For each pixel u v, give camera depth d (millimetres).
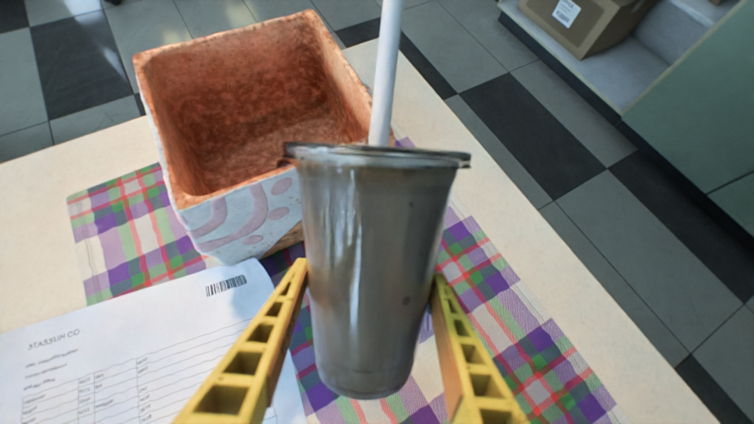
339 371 118
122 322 261
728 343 1015
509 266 304
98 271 279
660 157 1286
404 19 1629
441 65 1496
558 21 1411
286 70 324
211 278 280
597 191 1239
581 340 280
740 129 995
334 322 113
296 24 285
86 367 246
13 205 301
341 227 103
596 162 1301
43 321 259
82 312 263
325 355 120
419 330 124
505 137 1329
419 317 120
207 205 198
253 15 1568
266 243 264
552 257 312
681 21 1345
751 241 1148
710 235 1185
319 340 122
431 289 133
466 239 314
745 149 1005
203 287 278
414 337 122
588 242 1140
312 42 302
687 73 1047
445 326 110
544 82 1489
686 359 985
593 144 1342
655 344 999
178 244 294
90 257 284
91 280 275
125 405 237
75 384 241
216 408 85
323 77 338
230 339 261
